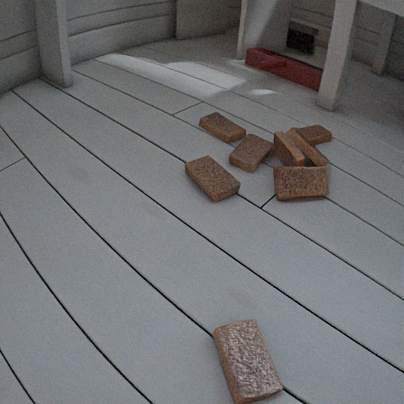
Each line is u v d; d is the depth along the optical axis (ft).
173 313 1.018
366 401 0.771
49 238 1.208
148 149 1.694
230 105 2.138
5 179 1.461
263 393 0.774
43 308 0.976
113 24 2.846
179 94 2.227
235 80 2.497
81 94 2.205
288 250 1.241
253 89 2.381
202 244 1.245
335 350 0.922
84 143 1.717
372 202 1.487
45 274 1.081
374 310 1.032
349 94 2.551
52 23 1.973
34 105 2.084
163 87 2.313
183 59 2.841
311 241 1.280
